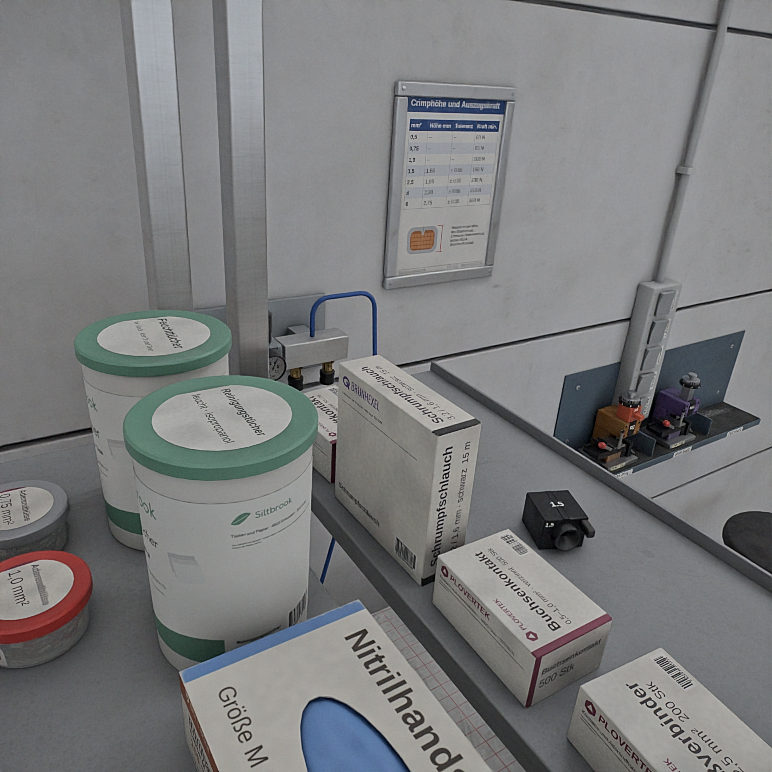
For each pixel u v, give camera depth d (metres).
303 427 0.423
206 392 0.459
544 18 1.113
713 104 1.437
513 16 1.079
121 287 0.914
